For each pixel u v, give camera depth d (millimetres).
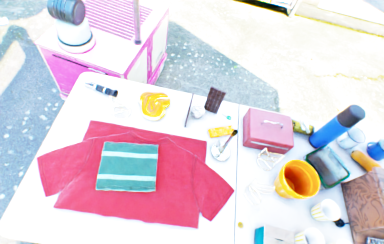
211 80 2182
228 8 2854
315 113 2196
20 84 1808
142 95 1005
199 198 845
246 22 2767
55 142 874
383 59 2868
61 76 1444
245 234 822
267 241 737
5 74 1830
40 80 1858
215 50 2411
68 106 961
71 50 1242
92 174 827
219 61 2335
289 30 2838
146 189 808
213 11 2765
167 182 857
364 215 848
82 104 977
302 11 3126
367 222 831
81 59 1250
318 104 2265
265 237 742
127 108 1006
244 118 1059
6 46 1972
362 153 1041
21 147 1562
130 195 798
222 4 2876
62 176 809
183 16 2614
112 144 854
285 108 2162
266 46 2595
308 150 1058
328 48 2785
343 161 1060
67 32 1188
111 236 748
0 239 1286
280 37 2730
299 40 2765
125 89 1056
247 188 912
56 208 743
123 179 800
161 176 865
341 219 894
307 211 906
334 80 2495
